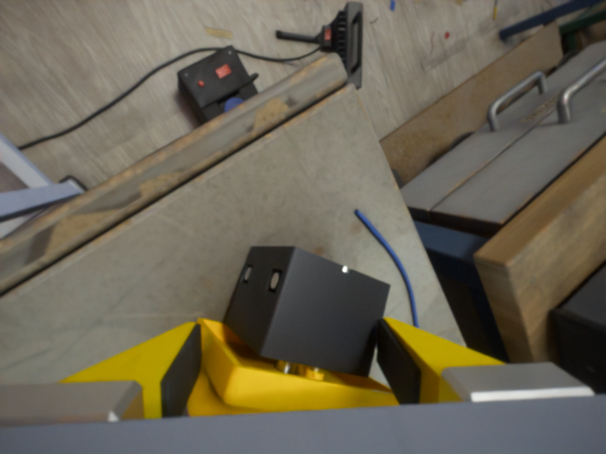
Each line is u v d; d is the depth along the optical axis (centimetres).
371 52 101.0
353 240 16.0
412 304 18.3
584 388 6.3
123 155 78.8
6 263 10.6
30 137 70.9
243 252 13.8
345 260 16.0
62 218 10.9
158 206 12.1
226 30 83.0
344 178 15.1
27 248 10.7
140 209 12.2
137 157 80.1
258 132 13.2
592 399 5.3
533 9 126.3
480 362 7.9
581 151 29.0
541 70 105.9
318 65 13.7
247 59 86.4
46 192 53.9
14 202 42.7
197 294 13.3
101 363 7.7
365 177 15.6
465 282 27.7
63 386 6.1
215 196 12.9
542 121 37.8
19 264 10.7
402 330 10.0
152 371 7.3
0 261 10.5
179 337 9.3
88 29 71.6
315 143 14.2
